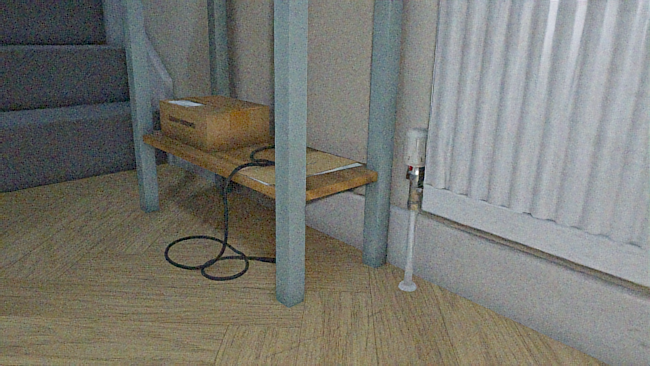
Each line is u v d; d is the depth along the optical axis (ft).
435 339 2.481
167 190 4.580
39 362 2.245
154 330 2.498
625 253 1.946
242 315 2.645
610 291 2.259
